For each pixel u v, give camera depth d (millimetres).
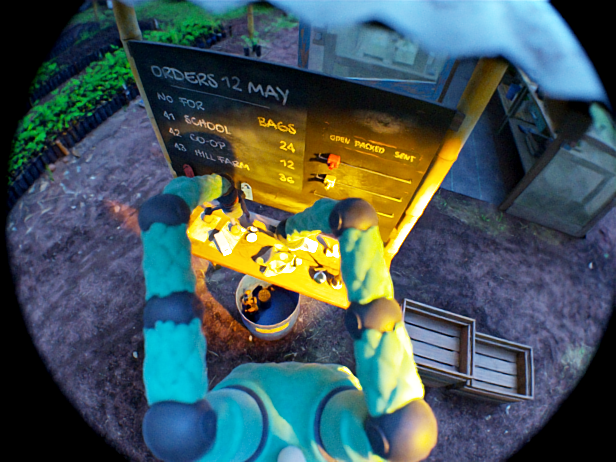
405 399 399
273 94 771
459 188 2898
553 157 2321
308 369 620
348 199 539
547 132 2563
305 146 879
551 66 160
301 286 1105
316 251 1212
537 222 2685
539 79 147
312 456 487
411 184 861
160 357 396
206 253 1156
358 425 431
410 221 1019
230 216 963
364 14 155
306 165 941
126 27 756
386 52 2990
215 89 816
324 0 181
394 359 421
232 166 1067
